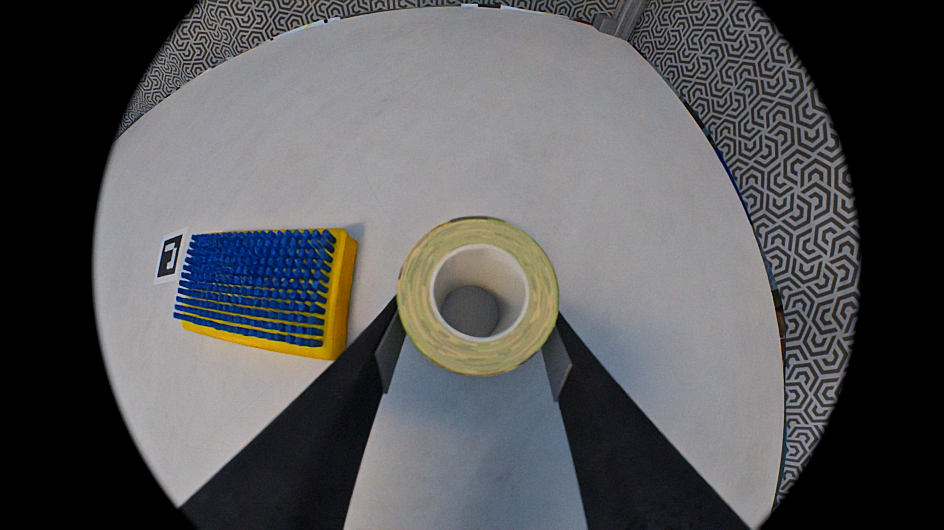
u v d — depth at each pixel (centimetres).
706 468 10.1
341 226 13.4
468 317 12.5
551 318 7.7
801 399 9.8
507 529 9.0
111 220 10.9
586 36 25.7
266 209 13.3
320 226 13.3
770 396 11.9
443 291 10.9
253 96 17.1
